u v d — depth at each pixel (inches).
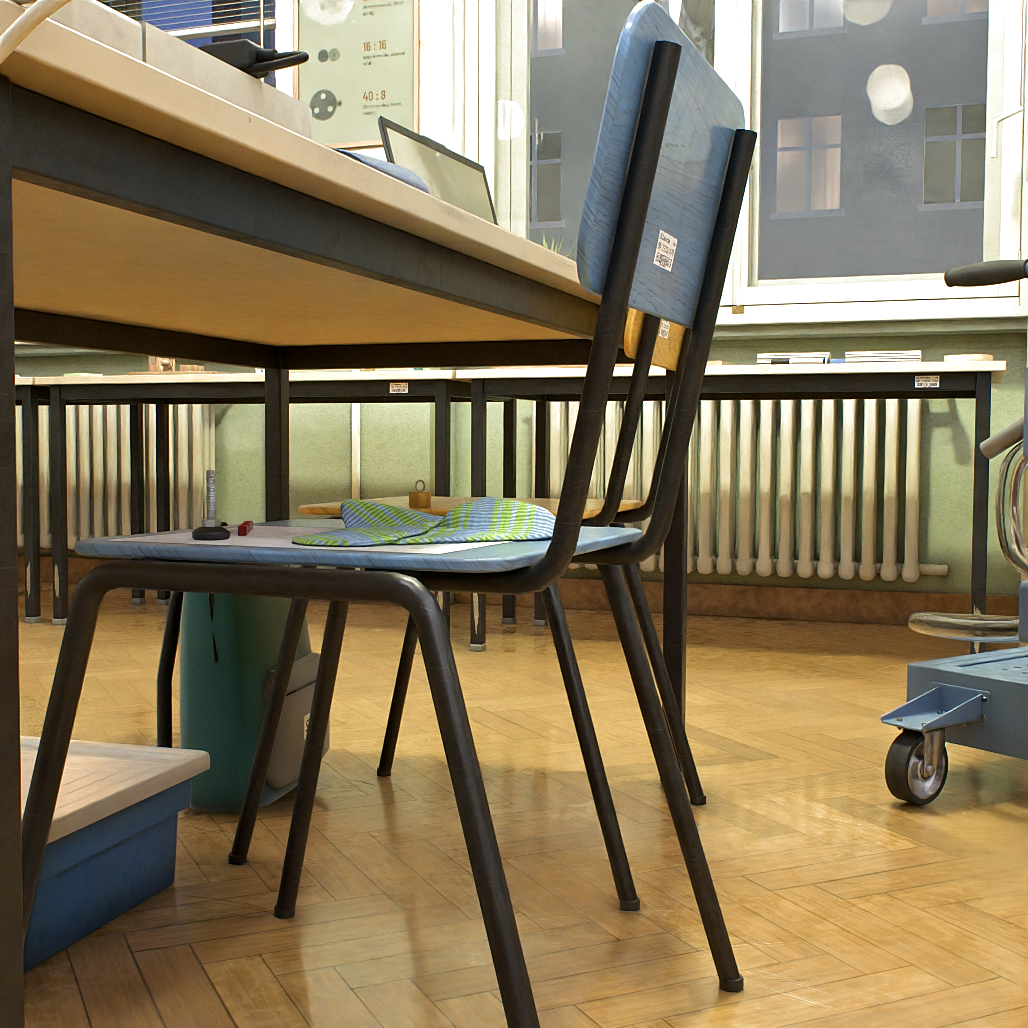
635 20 33.23
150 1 179.71
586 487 35.92
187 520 179.91
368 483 169.48
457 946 53.67
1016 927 56.11
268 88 32.89
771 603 157.01
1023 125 149.14
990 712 76.02
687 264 42.73
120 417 184.42
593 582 164.60
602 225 34.37
